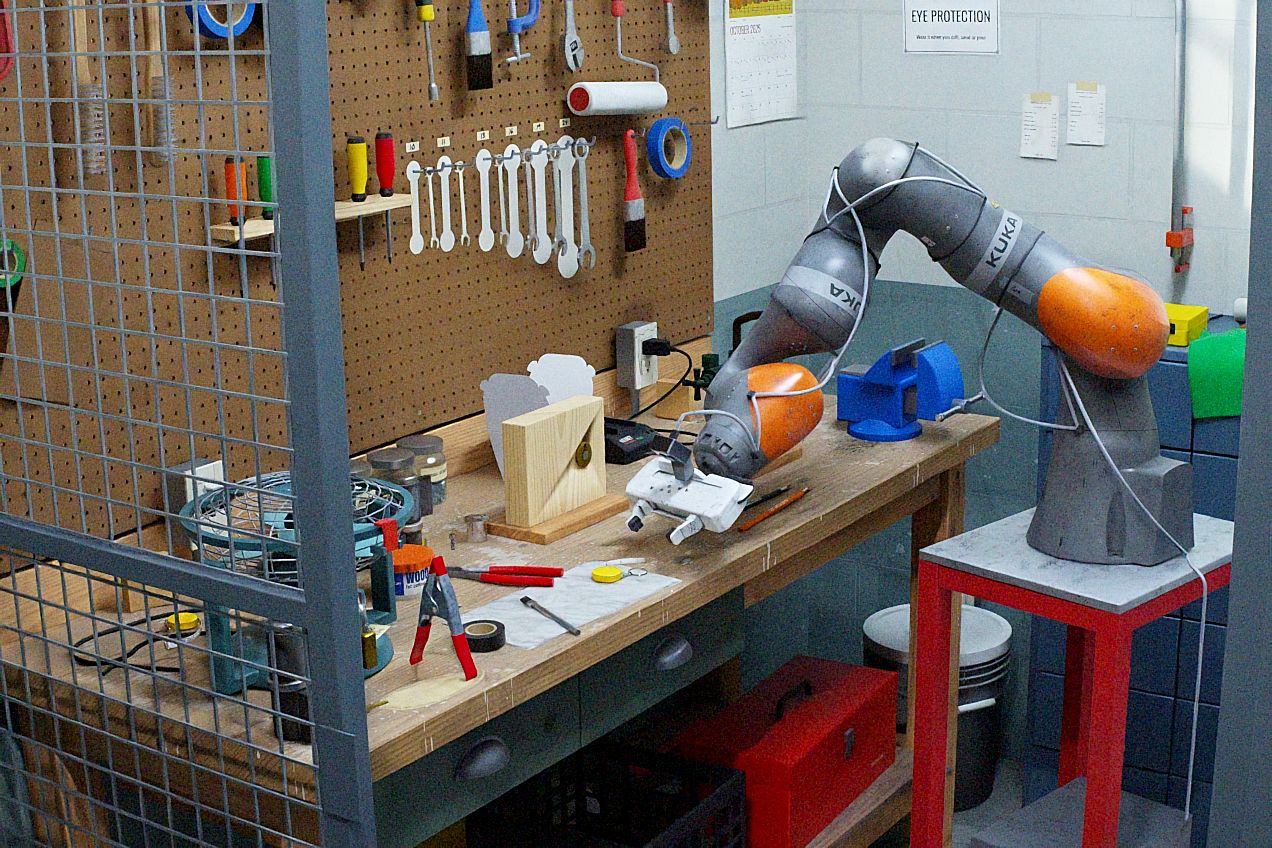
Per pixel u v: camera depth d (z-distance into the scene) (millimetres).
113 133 2480
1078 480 2877
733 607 2846
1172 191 3531
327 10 2781
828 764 3260
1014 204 3818
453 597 2291
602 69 3373
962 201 2791
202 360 2665
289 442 1888
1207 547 2919
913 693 3570
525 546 2802
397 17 2910
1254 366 1346
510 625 2472
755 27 3819
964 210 2791
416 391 3063
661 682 2703
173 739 2191
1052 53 3697
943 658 2989
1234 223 3555
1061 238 3774
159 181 2559
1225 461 3280
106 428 2532
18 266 2323
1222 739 1421
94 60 2435
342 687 1901
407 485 2666
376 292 2955
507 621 2487
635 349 3463
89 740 2392
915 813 3065
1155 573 2809
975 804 3875
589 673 2548
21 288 2347
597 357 3471
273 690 2113
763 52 3855
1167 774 3478
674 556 2741
